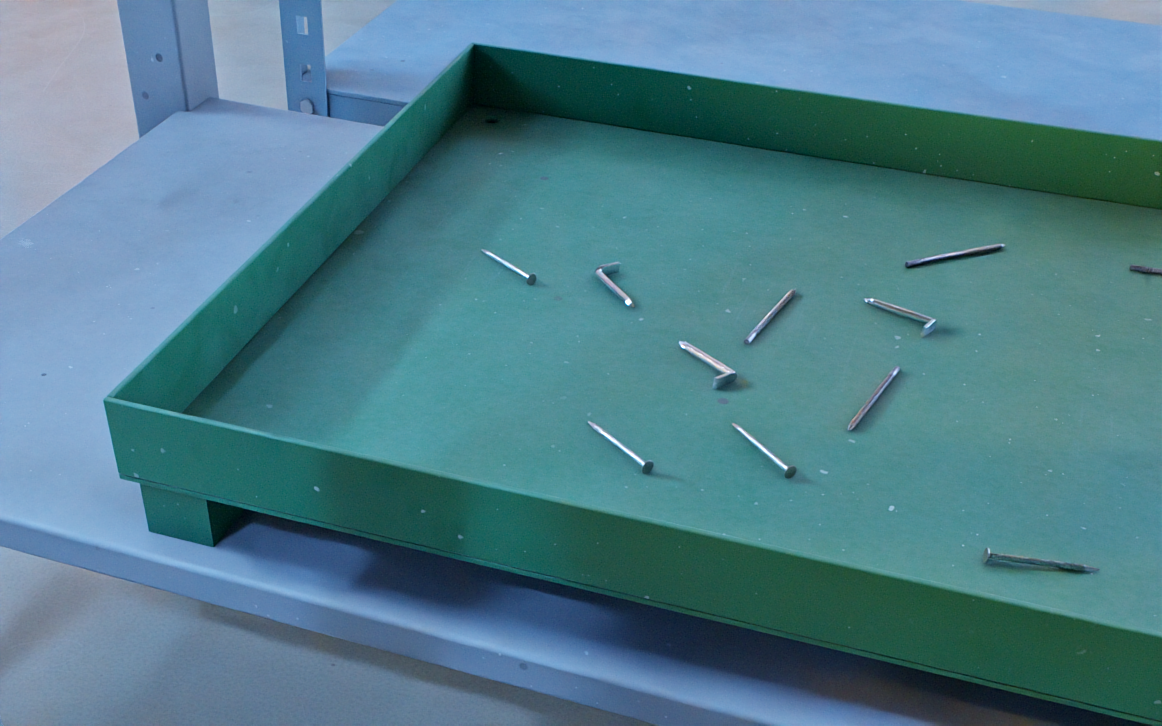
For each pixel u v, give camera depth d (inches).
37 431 25.84
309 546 23.48
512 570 21.12
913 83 46.75
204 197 33.04
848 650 19.92
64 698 31.94
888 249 28.81
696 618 22.30
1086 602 20.70
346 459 20.75
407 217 29.54
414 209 29.82
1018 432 23.96
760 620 20.11
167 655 33.04
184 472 22.11
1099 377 25.30
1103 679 18.75
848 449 23.51
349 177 28.13
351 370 25.08
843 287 27.61
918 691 21.16
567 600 22.57
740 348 25.85
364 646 33.37
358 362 25.28
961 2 52.64
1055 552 21.56
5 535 24.25
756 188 30.83
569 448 23.40
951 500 22.50
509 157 31.82
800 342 26.04
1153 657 18.24
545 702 32.08
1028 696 21.12
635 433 23.76
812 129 31.67
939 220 29.82
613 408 24.31
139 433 21.87
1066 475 23.06
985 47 49.26
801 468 23.08
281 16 44.41
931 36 49.99
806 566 19.17
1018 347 26.03
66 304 29.27
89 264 30.55
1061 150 30.18
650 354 25.64
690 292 27.37
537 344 25.84
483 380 24.91
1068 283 27.86
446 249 28.52
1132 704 18.87
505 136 32.67
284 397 24.40
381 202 30.04
